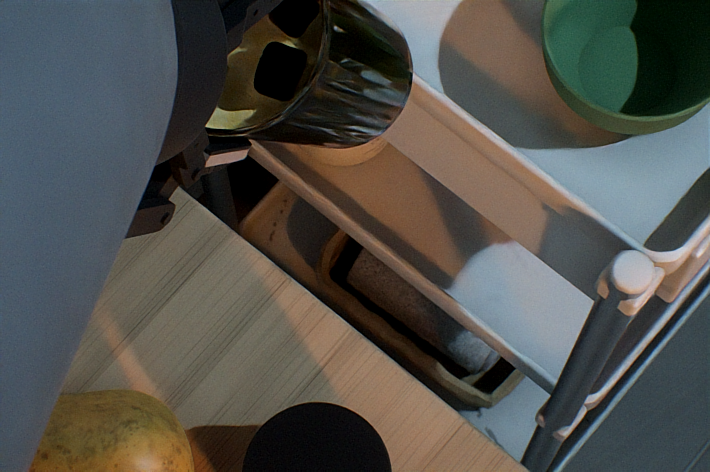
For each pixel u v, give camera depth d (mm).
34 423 303
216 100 525
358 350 831
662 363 1732
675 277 985
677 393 1722
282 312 838
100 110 318
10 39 301
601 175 945
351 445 765
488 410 1554
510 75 964
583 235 954
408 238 1281
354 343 832
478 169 988
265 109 630
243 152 651
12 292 290
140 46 341
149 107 343
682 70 956
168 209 616
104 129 320
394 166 1299
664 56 962
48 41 309
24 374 295
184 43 498
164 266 845
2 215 289
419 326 1538
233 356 831
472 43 971
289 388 825
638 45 965
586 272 998
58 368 309
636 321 1260
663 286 1009
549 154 949
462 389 1506
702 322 1745
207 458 815
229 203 1422
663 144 951
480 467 813
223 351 831
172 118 503
